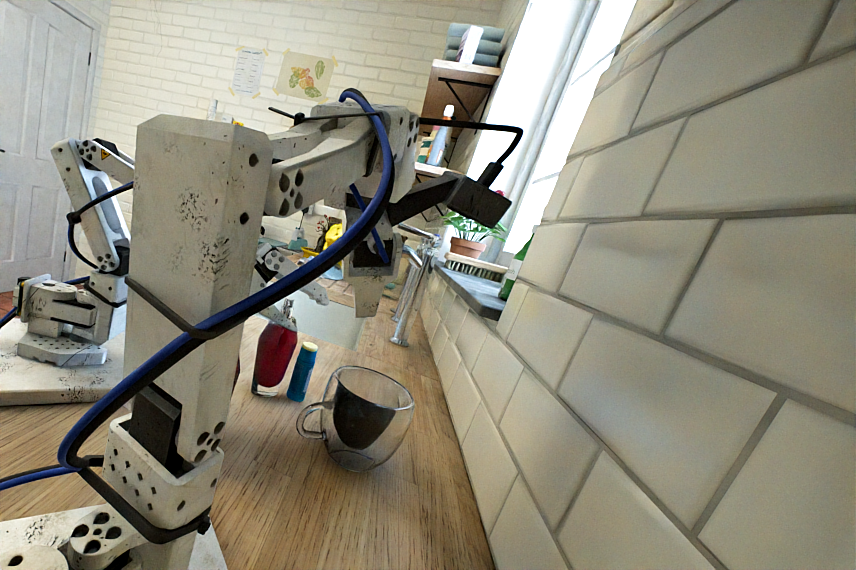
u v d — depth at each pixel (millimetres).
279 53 2480
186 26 2652
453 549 325
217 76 2633
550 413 307
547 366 336
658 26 349
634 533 195
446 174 288
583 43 1074
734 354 174
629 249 275
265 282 393
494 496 355
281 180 149
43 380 379
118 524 171
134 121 2890
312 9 2375
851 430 127
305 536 300
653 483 194
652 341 227
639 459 207
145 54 2783
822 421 135
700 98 252
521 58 1182
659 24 348
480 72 1280
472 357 556
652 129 298
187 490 162
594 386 264
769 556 137
